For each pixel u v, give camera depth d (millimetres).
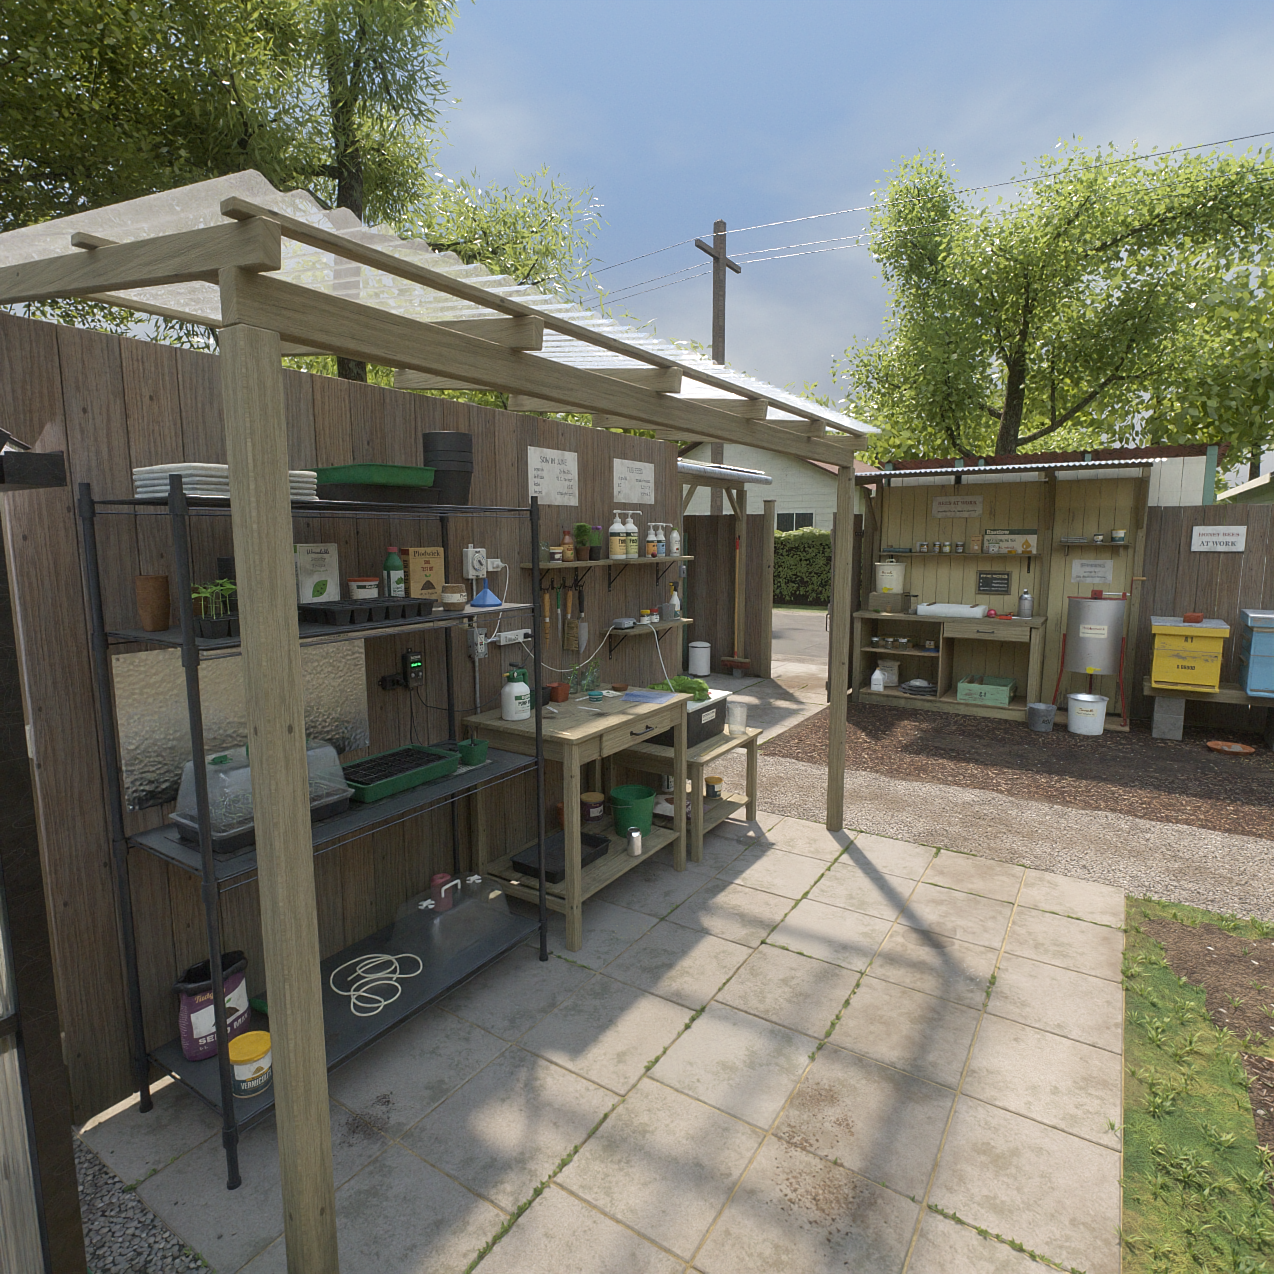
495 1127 2055
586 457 3689
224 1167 1928
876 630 7581
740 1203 1818
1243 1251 1694
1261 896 3340
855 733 6092
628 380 2293
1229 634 6108
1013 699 6801
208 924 1772
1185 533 6191
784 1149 1977
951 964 2823
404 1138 2019
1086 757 5415
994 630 6458
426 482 2249
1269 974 2752
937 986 2687
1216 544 6075
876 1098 2156
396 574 2597
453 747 2844
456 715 3083
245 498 1239
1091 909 3230
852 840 3951
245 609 1277
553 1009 2574
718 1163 1935
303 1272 1429
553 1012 2548
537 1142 2004
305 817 1352
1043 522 6701
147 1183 1881
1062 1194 1840
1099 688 6610
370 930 2795
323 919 2622
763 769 5168
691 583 8797
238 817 2017
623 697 3459
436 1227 1758
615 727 2990
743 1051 2354
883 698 7097
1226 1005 2573
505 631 3293
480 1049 2367
